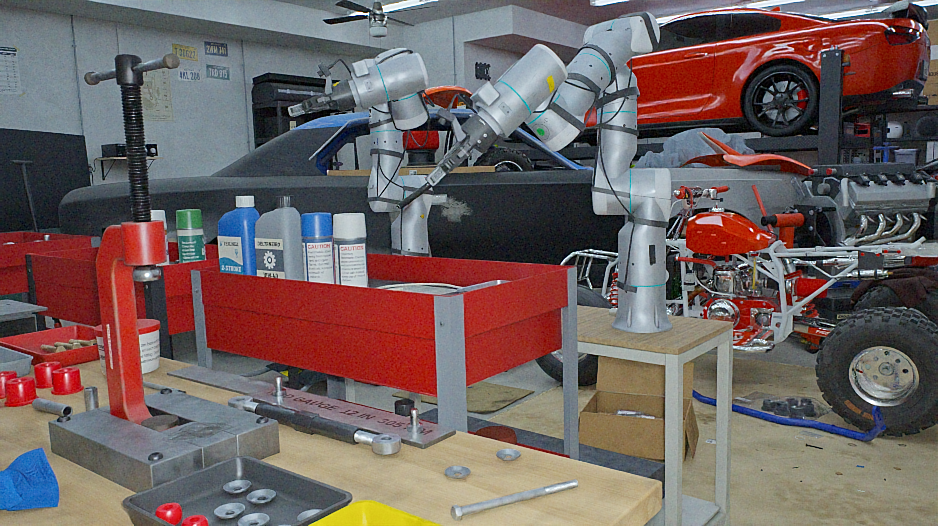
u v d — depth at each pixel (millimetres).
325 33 8688
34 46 6841
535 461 924
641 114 7862
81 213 4213
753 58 7027
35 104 6876
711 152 5966
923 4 8940
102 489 878
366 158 10289
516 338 1463
